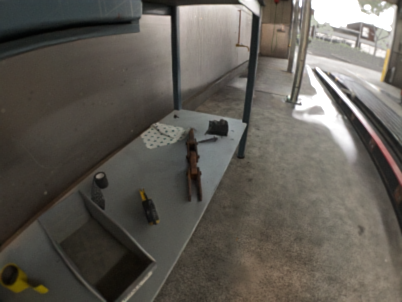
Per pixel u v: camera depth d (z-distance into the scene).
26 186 0.595
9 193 0.526
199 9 1.569
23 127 0.555
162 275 0.402
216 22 2.017
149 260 0.389
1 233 0.486
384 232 0.640
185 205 0.598
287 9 5.229
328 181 1.004
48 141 0.668
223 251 0.694
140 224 0.531
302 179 1.034
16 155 0.544
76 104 0.760
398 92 3.715
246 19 3.425
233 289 0.558
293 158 1.212
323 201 0.878
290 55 3.768
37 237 0.446
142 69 1.116
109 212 0.562
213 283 0.582
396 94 3.410
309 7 1.547
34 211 0.635
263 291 0.541
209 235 0.760
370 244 0.611
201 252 0.692
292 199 0.910
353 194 0.893
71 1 0.076
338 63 7.554
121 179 0.696
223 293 0.548
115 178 0.699
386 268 0.484
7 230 0.512
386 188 0.876
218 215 0.850
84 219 0.508
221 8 2.059
